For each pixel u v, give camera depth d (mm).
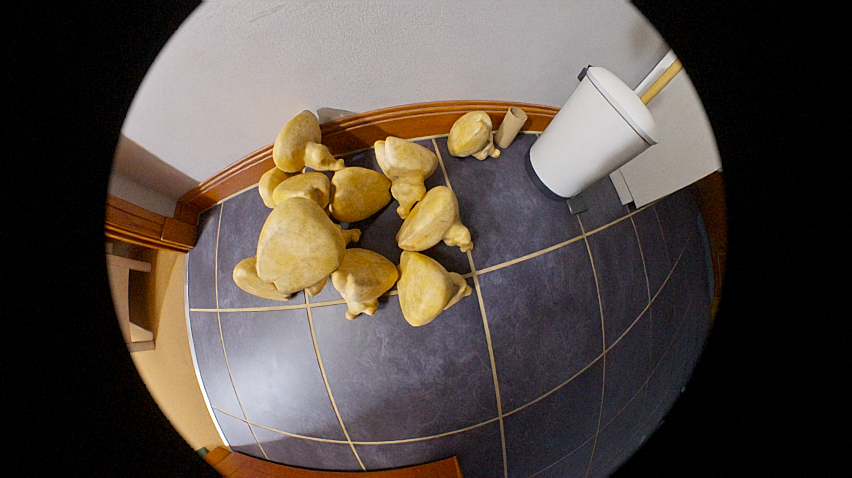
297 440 194
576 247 328
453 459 185
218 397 193
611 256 320
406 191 288
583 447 155
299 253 165
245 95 170
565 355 261
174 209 251
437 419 234
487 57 221
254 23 81
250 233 331
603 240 333
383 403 244
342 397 244
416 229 246
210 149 216
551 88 280
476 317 293
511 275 314
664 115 136
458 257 323
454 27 167
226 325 265
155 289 252
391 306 299
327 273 188
